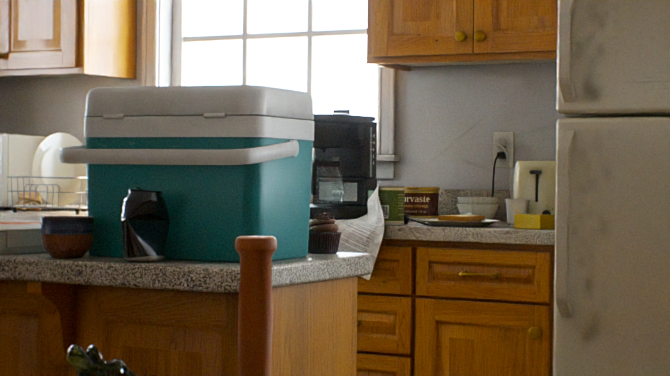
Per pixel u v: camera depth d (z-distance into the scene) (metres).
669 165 3.241
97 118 2.254
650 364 3.264
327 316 2.316
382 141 4.455
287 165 2.229
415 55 4.062
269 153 2.137
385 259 3.797
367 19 4.156
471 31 3.970
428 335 3.732
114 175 2.243
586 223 3.339
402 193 3.806
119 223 2.241
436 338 3.725
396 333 3.782
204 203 2.170
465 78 4.331
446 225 3.733
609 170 3.311
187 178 2.182
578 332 3.349
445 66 4.364
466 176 4.330
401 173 4.440
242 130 2.136
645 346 3.270
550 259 3.577
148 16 4.905
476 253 3.664
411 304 3.762
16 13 4.804
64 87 5.112
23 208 4.644
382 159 4.423
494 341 3.640
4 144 4.710
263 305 1.118
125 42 4.887
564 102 3.366
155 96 2.207
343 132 4.109
